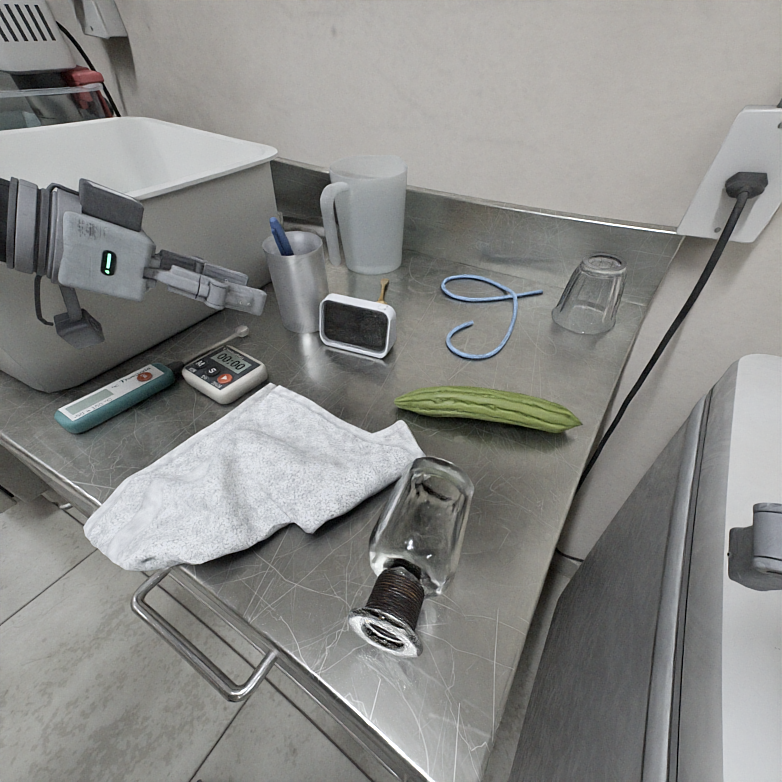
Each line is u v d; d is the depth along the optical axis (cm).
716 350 62.0
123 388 45.3
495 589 31.1
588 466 71.8
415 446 38.8
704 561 34.6
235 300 37.6
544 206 62.2
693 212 50.4
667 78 48.8
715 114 48.5
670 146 51.6
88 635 109.2
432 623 29.4
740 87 46.6
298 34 67.8
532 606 30.3
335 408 45.3
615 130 53.3
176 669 103.0
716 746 25.3
